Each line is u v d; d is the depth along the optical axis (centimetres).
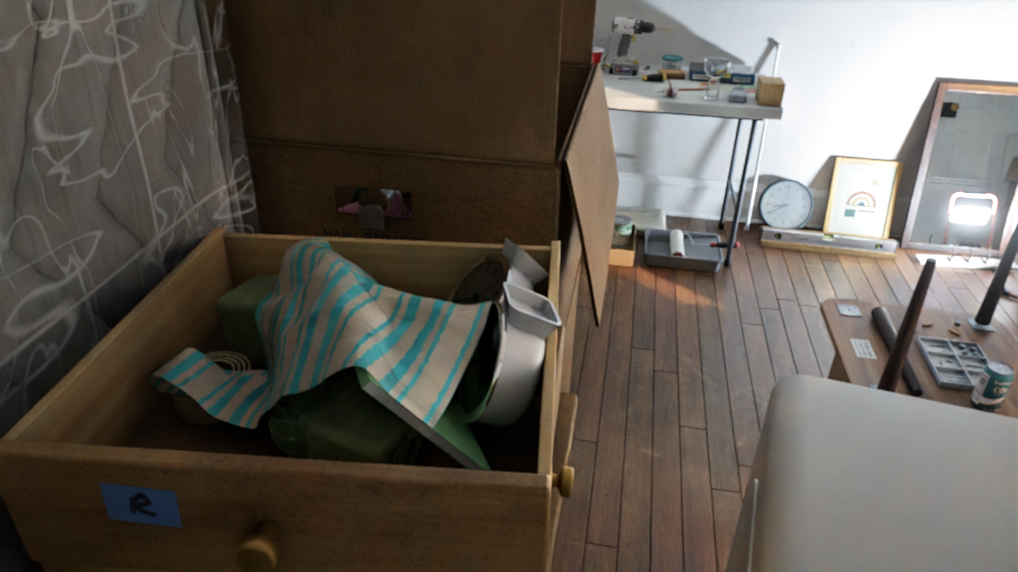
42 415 60.4
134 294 82.4
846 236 335.7
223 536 57.5
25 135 65.6
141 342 74.6
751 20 321.4
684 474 208.9
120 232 79.8
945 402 179.3
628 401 237.5
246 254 92.8
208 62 94.1
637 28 308.6
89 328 76.1
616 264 320.8
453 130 95.6
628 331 274.2
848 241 335.0
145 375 75.6
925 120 328.1
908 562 75.9
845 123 335.1
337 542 56.8
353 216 104.8
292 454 66.6
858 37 316.7
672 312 286.9
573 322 169.9
